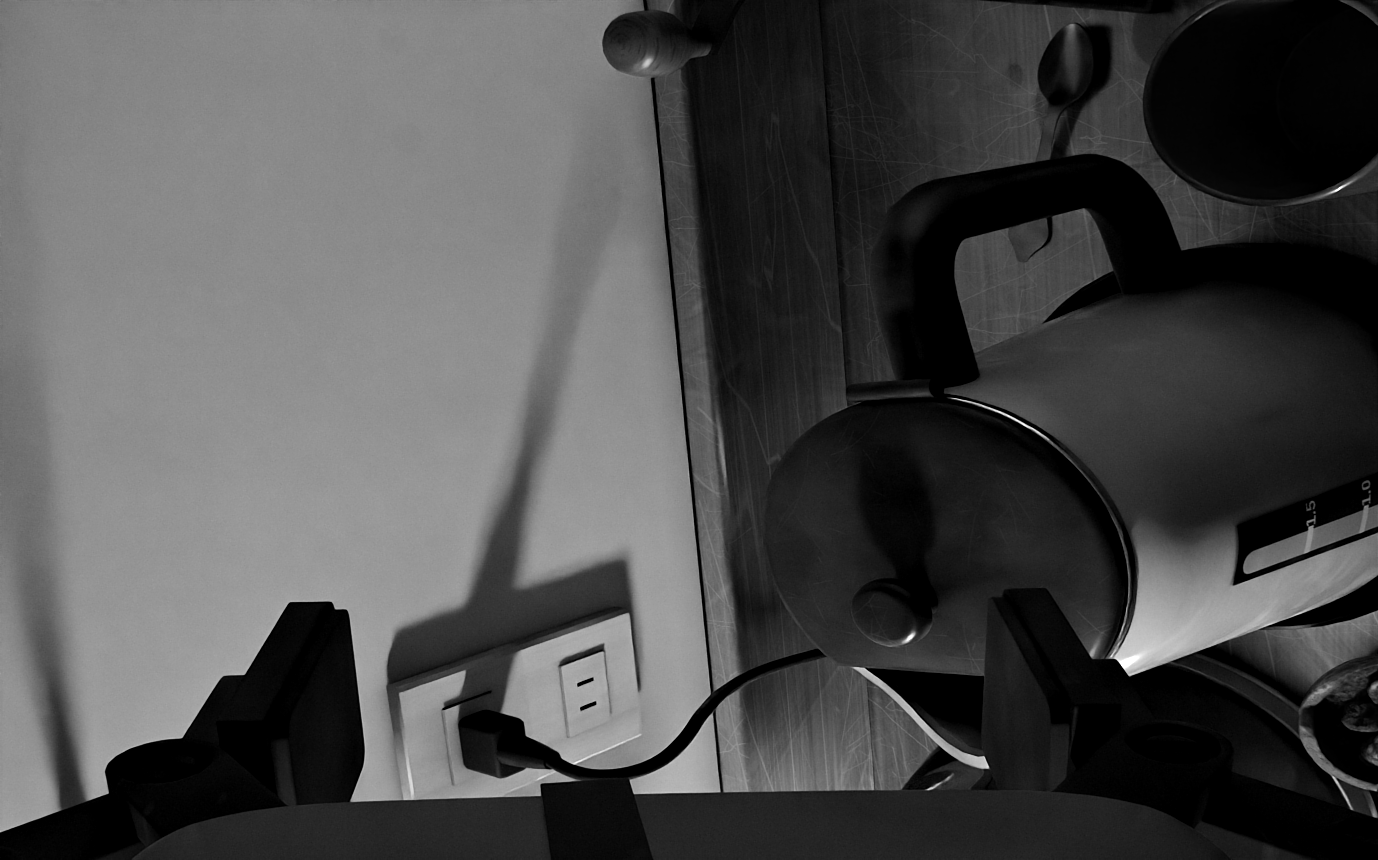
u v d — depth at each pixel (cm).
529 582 63.7
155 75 49.9
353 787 21.7
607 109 64.0
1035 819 14.8
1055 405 45.9
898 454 46.2
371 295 56.7
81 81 48.2
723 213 67.0
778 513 50.0
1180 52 51.9
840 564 48.5
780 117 69.0
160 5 49.8
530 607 63.9
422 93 57.4
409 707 58.7
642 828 14.4
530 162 61.4
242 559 54.1
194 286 51.7
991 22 65.4
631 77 64.8
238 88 52.1
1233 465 47.3
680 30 52.3
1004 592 21.7
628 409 66.7
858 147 71.0
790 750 74.3
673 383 68.5
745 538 70.3
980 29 65.8
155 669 52.1
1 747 48.6
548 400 63.4
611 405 66.0
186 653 52.9
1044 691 18.6
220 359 52.6
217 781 17.0
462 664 60.6
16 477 48.1
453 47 58.2
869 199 71.4
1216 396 48.8
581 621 65.2
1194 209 62.0
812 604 49.9
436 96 57.9
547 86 61.6
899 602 45.0
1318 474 49.9
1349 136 57.3
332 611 21.4
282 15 52.9
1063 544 43.6
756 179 68.3
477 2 58.7
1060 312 64.3
